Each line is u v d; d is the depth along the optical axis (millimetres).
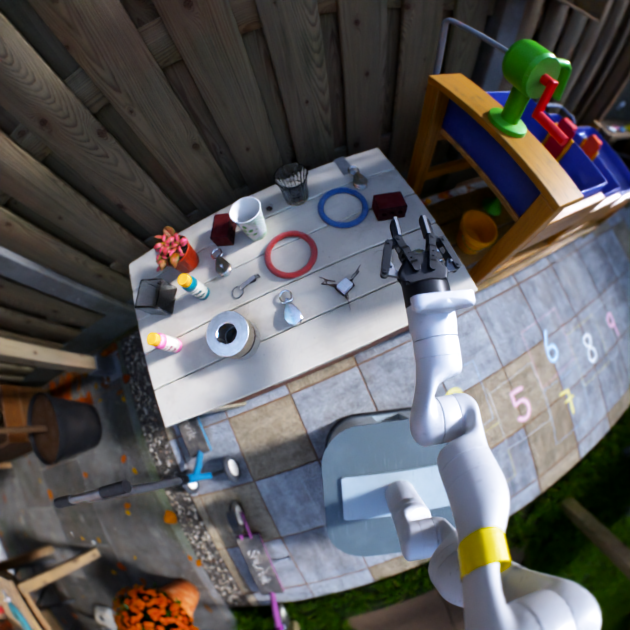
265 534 1022
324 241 682
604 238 1000
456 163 760
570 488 789
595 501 735
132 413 1233
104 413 1262
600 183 369
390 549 686
